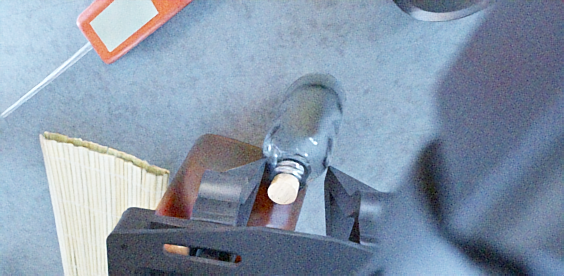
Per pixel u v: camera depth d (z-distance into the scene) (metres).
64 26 0.348
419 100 0.299
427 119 0.305
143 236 0.189
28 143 0.443
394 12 0.273
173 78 0.344
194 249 0.220
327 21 0.286
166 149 0.390
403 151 0.324
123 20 0.310
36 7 0.346
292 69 0.311
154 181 0.403
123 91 0.367
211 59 0.325
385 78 0.297
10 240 0.568
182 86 0.346
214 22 0.308
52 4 0.340
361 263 0.173
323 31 0.290
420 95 0.297
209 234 0.181
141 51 0.339
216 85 0.336
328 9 0.282
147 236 0.188
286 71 0.313
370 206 0.204
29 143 0.443
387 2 0.271
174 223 0.201
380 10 0.275
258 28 0.301
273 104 0.331
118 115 0.384
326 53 0.298
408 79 0.293
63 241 0.516
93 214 0.468
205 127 0.362
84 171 0.429
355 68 0.298
